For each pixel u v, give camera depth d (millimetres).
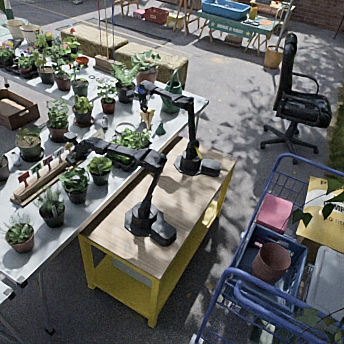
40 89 2285
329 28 6810
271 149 3193
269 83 4398
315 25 6907
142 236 1501
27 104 3192
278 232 1441
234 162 2006
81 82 2227
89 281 1811
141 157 1265
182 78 3931
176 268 1895
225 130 3371
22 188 1460
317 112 2747
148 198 1420
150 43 5087
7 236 1241
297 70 4869
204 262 2115
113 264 1848
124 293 1744
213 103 3794
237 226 2382
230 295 1276
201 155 1894
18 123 2997
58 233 1360
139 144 1740
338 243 1274
